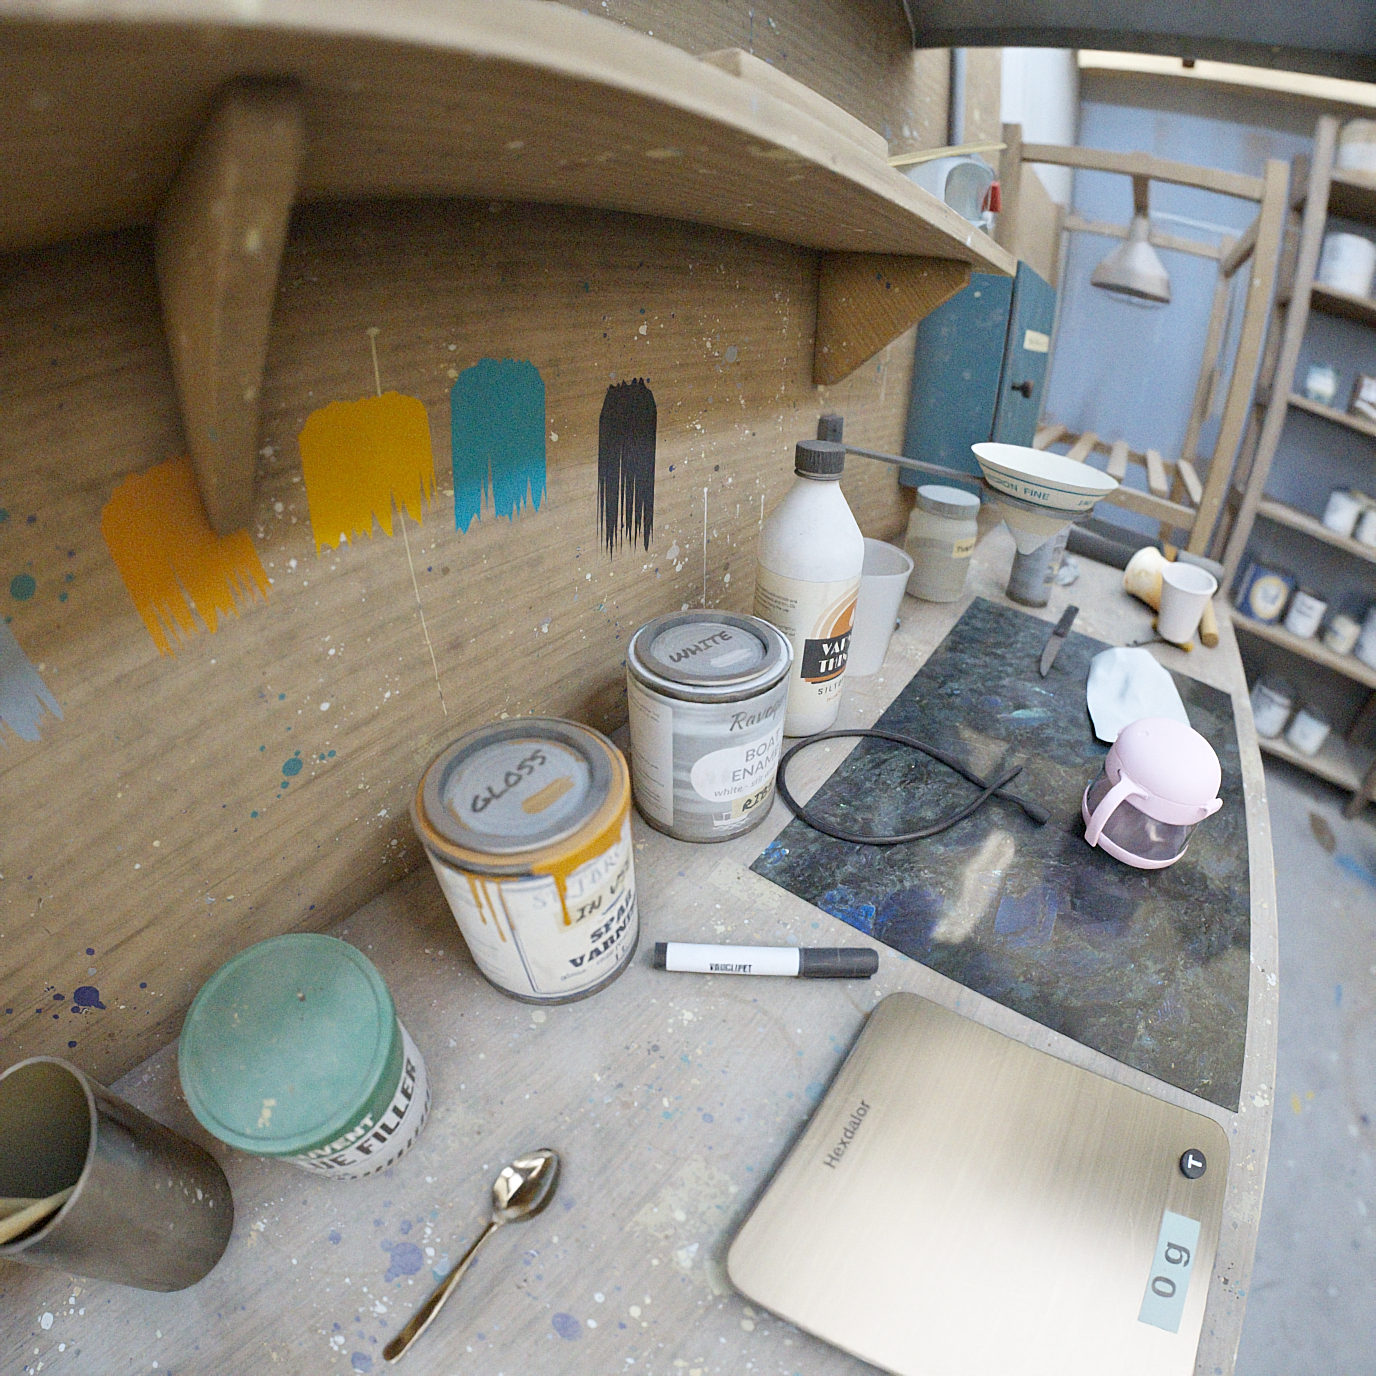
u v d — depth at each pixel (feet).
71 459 0.526
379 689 1.096
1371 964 3.365
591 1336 0.584
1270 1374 1.319
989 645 2.229
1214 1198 0.598
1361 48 0.667
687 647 1.349
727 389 1.594
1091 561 3.093
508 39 0.301
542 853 0.859
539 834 0.868
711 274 1.357
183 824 0.829
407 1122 0.784
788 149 0.593
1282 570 5.029
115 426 0.561
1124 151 4.464
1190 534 3.227
